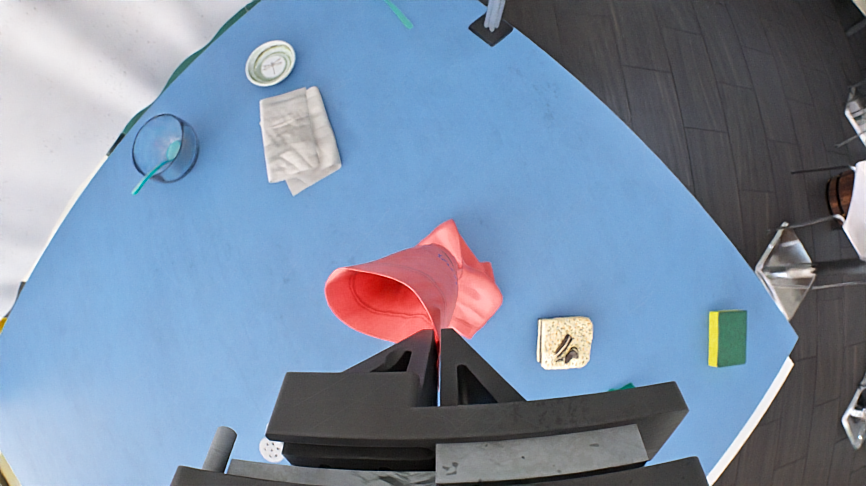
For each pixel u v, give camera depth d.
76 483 0.506
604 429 0.064
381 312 0.186
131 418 0.529
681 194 0.591
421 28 0.612
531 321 0.564
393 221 0.575
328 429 0.067
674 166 1.515
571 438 0.063
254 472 0.066
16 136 0.379
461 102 0.598
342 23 0.611
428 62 0.605
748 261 1.480
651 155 0.597
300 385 0.076
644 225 0.584
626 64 1.563
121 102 0.537
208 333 0.550
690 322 0.569
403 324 0.165
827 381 1.424
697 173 1.516
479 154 0.589
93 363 0.536
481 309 0.547
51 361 0.532
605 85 1.546
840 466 1.369
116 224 0.564
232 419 0.537
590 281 0.572
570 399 0.068
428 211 0.578
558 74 0.608
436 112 0.595
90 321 0.544
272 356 0.550
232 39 0.605
